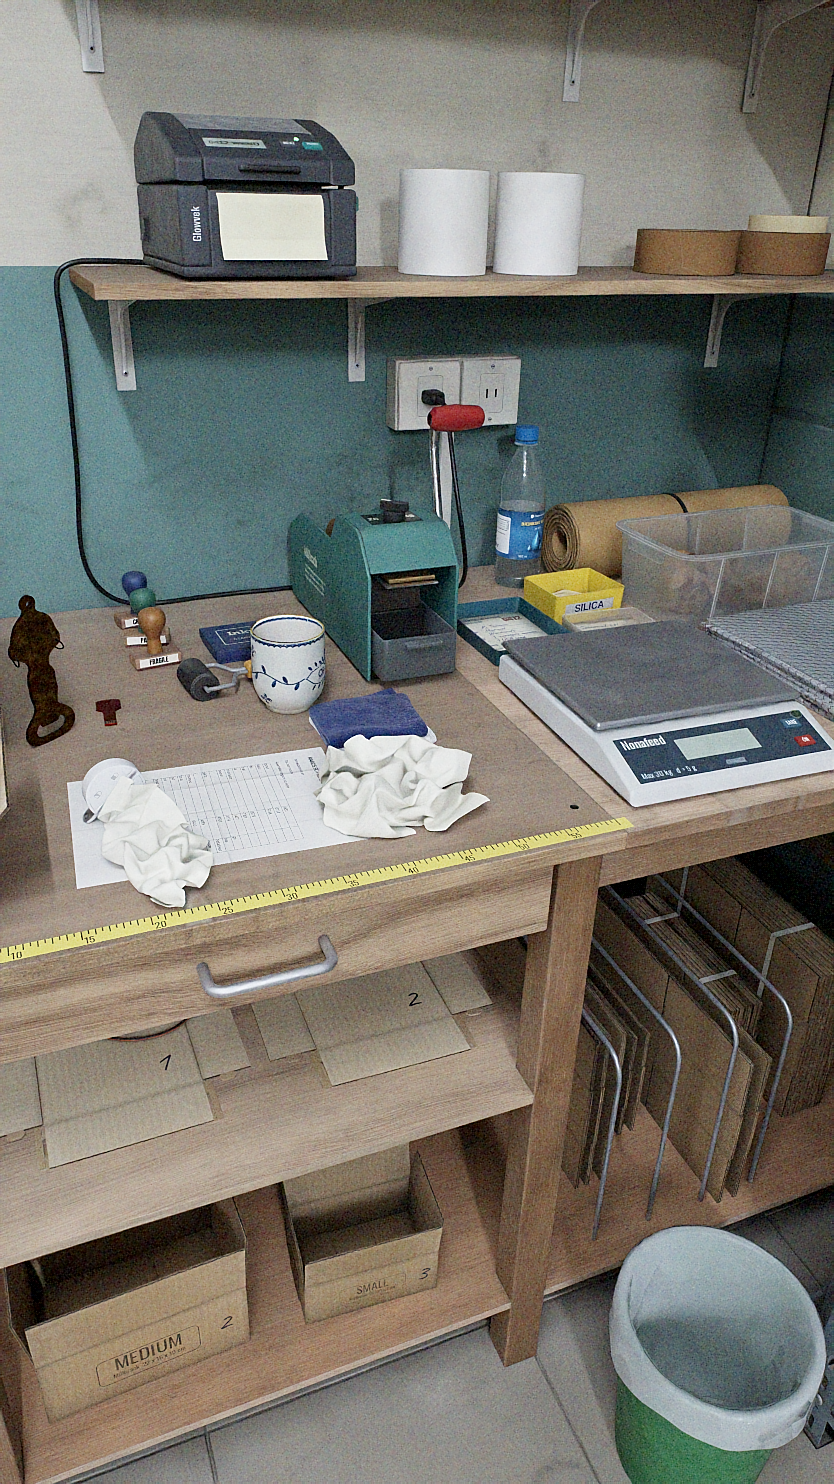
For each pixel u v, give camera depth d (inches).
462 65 47.13
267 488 52.64
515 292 42.96
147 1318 41.61
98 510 50.00
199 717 41.15
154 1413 42.57
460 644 48.48
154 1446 46.15
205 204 37.39
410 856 32.80
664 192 53.44
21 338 45.44
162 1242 49.17
